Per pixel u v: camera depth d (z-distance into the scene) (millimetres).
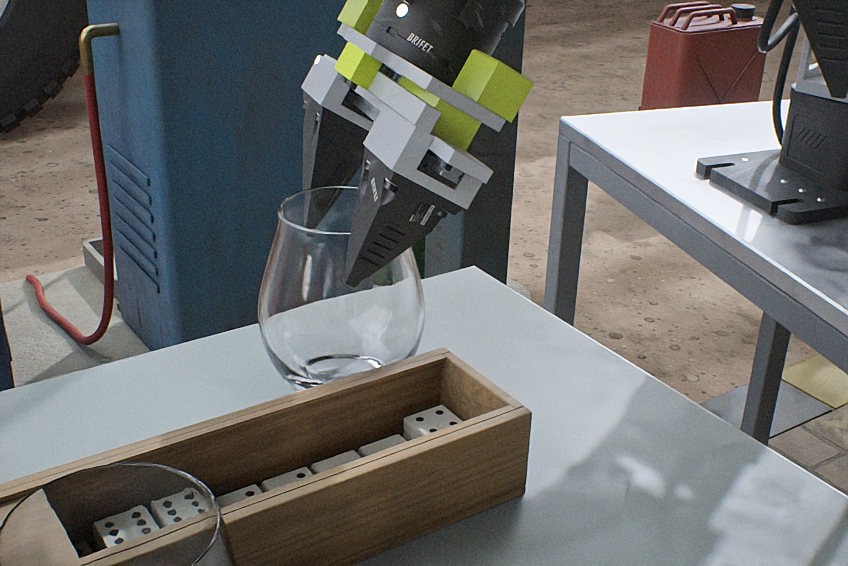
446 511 484
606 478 526
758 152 921
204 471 481
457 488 482
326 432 513
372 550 466
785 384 2077
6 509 422
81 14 3177
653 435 561
